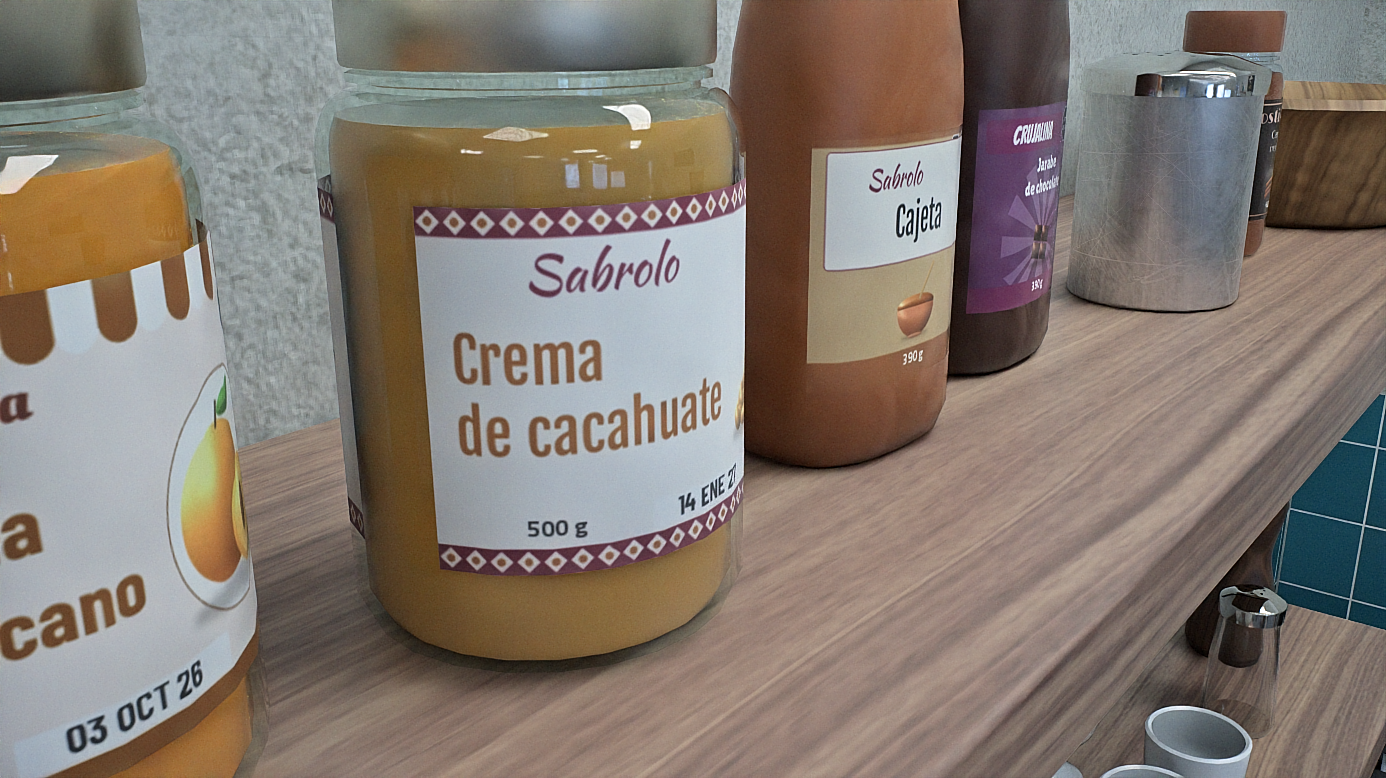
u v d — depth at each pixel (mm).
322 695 221
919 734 209
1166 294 485
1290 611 861
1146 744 616
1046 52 383
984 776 214
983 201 384
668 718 214
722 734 209
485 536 214
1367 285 534
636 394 211
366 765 201
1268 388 393
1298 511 1535
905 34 298
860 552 278
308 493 312
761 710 216
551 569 215
